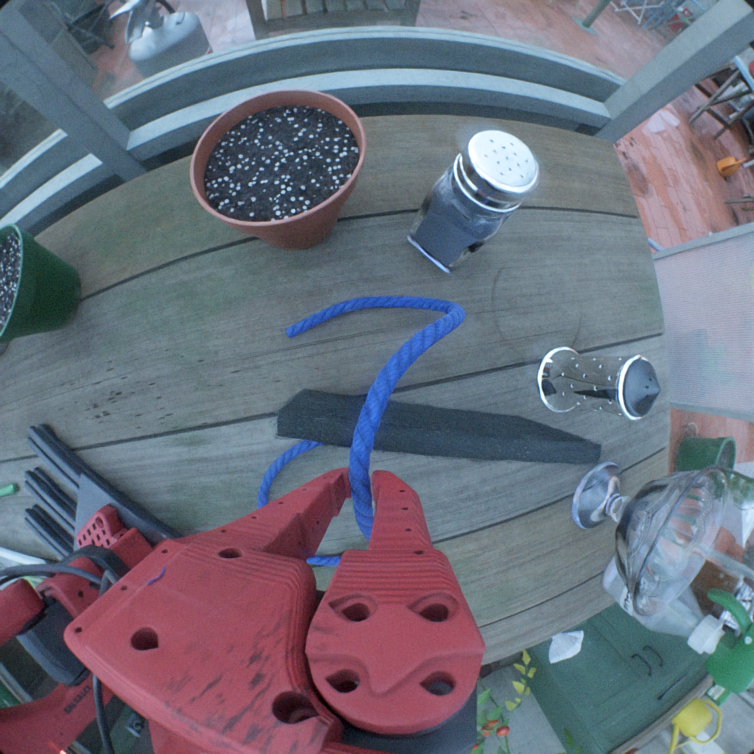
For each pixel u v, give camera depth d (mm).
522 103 213
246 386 198
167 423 194
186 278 189
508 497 221
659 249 979
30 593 56
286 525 70
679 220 1110
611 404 147
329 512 95
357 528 211
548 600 236
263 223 119
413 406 190
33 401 177
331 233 196
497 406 214
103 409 187
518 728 764
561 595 237
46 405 180
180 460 196
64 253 173
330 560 204
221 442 198
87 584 84
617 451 230
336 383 203
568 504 228
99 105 119
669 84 124
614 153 213
